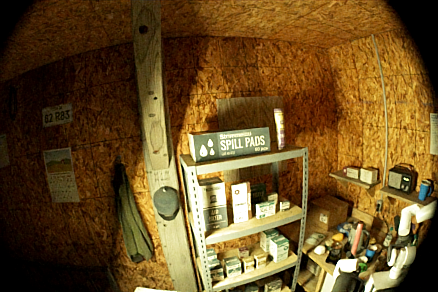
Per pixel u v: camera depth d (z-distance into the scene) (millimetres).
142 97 1002
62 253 1401
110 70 1353
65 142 1333
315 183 1881
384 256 886
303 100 1736
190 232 1503
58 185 1348
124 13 894
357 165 1646
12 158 1199
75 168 1376
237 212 1239
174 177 1500
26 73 1149
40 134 1265
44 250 1350
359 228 954
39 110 1238
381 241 1151
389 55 1030
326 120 1826
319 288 1213
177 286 1624
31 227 1299
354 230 1176
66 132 1327
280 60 1641
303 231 1264
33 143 1254
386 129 1236
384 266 854
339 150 1883
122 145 1446
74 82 1293
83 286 1475
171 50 1436
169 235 1546
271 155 1129
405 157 1069
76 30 896
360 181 1441
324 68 1760
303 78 1713
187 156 1333
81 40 1056
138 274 1590
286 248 1338
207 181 1222
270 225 1191
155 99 1036
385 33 980
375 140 1393
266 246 1481
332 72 1774
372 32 1078
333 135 1870
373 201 1440
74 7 655
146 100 1022
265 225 1182
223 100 1561
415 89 866
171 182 1500
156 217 1508
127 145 1455
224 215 1196
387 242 998
